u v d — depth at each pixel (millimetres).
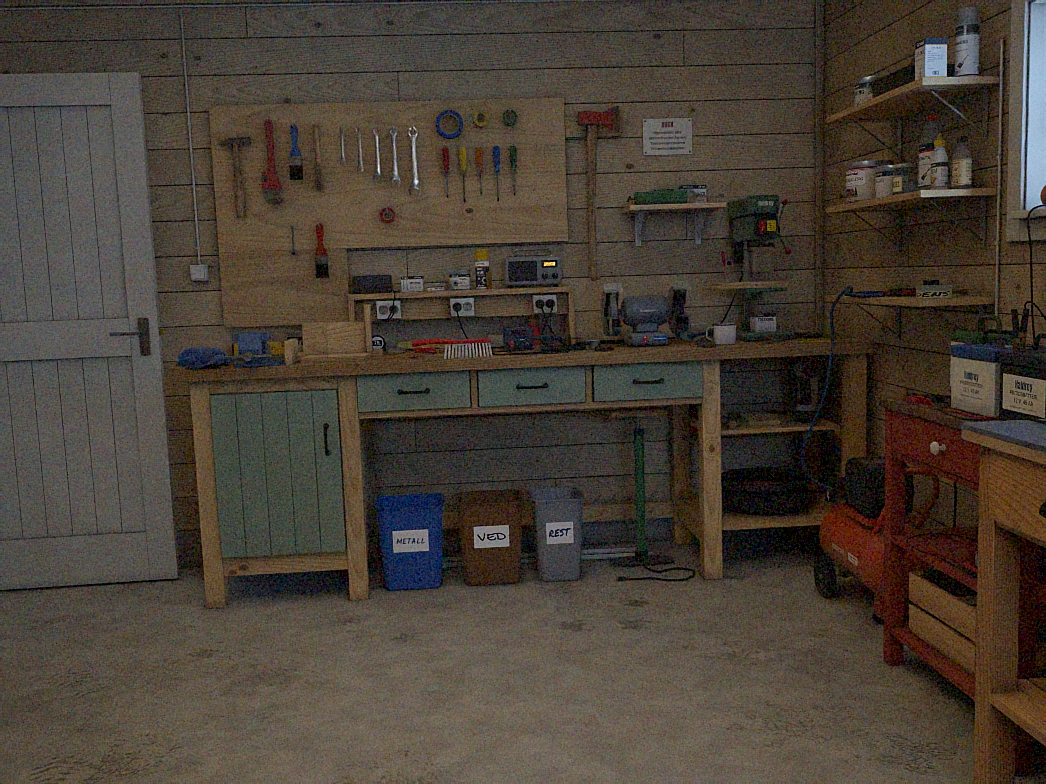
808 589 3629
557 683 2876
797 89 4173
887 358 3677
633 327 3905
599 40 4087
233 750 2533
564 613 3466
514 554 3794
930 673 2853
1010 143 2790
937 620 2712
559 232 4135
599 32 4083
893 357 3627
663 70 4121
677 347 3722
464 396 3619
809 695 2736
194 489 4171
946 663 2627
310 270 4074
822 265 4257
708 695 2759
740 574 3835
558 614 3458
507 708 2722
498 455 4255
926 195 2868
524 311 4066
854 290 3948
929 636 2745
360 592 3687
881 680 2817
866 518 3250
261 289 4068
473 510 3751
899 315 3551
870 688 2767
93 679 3027
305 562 3663
